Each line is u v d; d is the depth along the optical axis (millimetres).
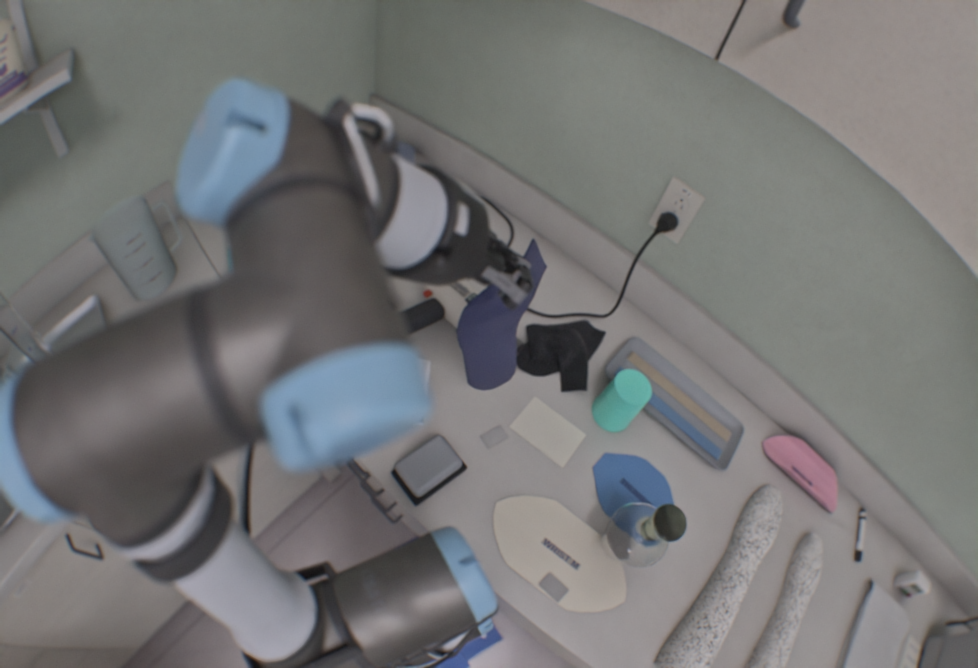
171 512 107
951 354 475
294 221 119
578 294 859
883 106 192
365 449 145
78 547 420
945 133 169
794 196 544
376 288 132
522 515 587
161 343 91
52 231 432
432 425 632
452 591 235
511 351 526
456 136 922
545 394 712
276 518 1210
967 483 537
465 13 673
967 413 490
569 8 559
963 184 178
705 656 472
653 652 512
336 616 206
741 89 494
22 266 389
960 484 551
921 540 659
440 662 326
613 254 832
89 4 234
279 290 111
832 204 509
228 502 143
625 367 782
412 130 973
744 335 762
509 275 311
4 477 53
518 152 843
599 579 558
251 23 563
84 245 517
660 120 611
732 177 595
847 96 206
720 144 573
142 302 587
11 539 263
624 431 709
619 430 704
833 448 729
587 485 640
